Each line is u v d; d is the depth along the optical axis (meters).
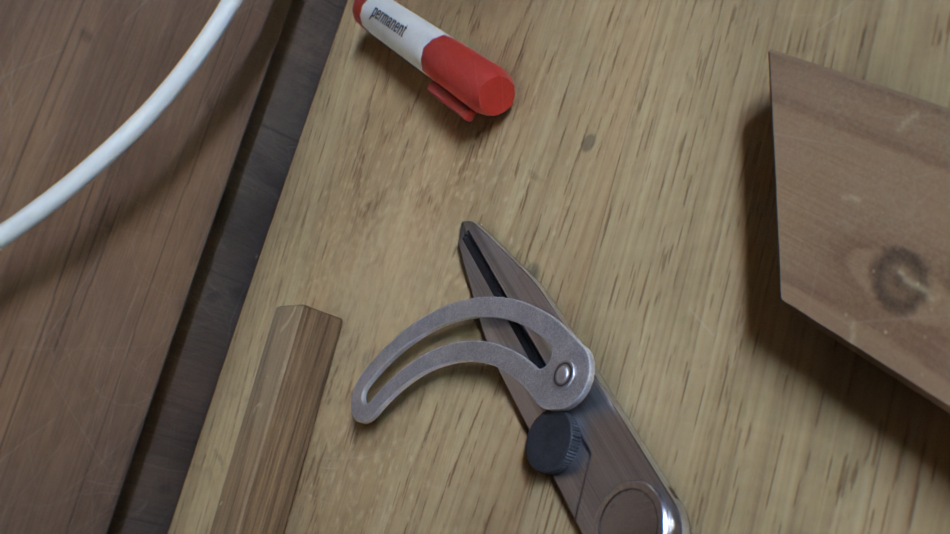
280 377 0.346
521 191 0.302
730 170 0.235
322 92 0.456
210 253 0.438
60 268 0.385
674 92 0.261
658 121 0.262
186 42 0.413
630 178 0.263
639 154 0.264
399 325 0.331
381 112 0.399
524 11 0.337
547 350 0.261
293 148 0.462
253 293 0.439
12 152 0.373
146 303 0.406
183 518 0.417
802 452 0.194
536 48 0.323
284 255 0.426
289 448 0.346
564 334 0.250
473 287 0.299
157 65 0.406
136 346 0.404
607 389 0.241
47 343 0.382
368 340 0.344
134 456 0.420
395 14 0.381
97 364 0.394
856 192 0.186
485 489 0.267
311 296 0.392
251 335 0.425
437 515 0.280
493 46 0.346
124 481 0.417
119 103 0.397
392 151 0.379
